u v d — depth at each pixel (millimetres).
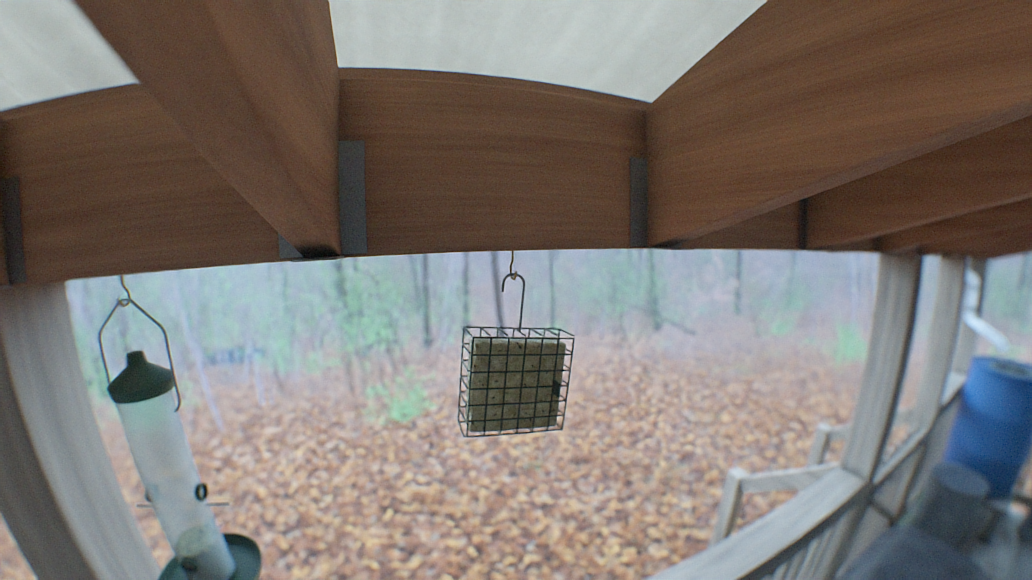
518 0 310
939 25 130
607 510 3125
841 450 3543
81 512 318
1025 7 81
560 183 415
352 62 360
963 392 1693
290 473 3548
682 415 4927
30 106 216
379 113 337
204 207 294
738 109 302
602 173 430
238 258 314
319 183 240
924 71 148
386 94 336
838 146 219
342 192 337
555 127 401
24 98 220
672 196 409
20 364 265
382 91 334
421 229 372
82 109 225
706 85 333
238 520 2710
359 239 350
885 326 1061
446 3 302
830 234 543
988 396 1429
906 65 158
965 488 1316
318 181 237
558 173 412
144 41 67
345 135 330
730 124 315
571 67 411
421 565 2511
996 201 287
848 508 1073
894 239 681
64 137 222
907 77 159
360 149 336
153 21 63
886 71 171
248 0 91
